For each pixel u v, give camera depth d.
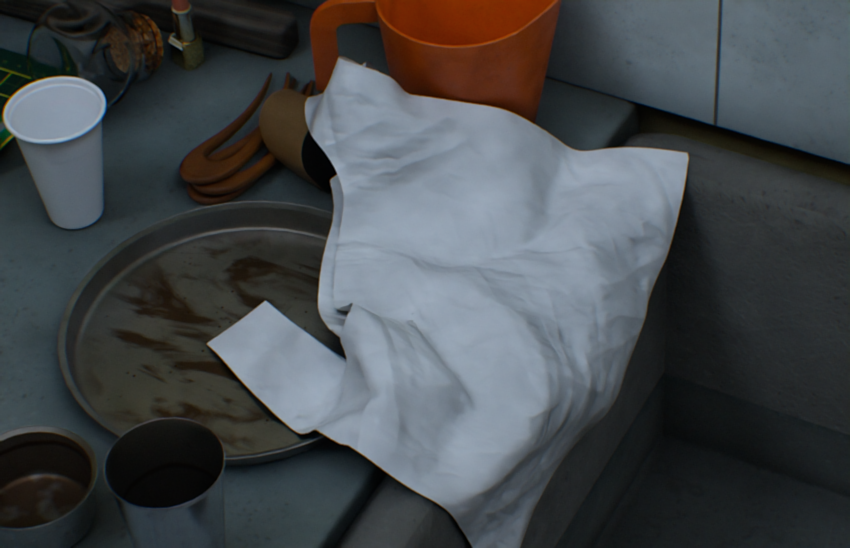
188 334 1.531
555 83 1.702
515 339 1.494
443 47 1.546
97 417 1.458
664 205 1.619
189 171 1.616
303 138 1.591
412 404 1.425
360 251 1.542
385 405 1.412
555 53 1.685
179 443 1.345
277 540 1.400
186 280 1.569
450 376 1.457
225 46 1.755
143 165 1.659
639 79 1.662
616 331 1.561
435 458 1.432
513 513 1.518
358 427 1.411
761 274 1.653
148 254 1.587
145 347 1.524
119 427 1.473
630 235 1.594
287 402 1.474
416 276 1.513
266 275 1.568
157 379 1.502
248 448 1.454
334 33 1.603
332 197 1.624
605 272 1.562
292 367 1.482
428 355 1.456
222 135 1.651
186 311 1.547
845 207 1.590
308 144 1.594
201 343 1.524
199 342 1.525
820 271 1.622
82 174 1.572
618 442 1.722
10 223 1.622
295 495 1.425
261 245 1.590
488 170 1.574
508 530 1.520
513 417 1.470
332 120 1.556
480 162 1.573
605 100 1.685
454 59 1.553
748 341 1.705
